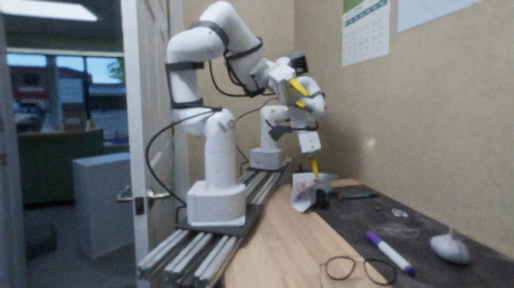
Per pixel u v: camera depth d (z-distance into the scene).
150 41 0.926
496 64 0.555
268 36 1.722
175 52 0.622
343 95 1.159
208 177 0.630
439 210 0.696
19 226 1.549
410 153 0.787
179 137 1.622
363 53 1.001
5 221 1.454
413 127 0.772
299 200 0.820
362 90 1.018
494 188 0.565
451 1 0.647
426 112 0.726
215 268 0.457
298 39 1.683
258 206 0.717
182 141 1.628
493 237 0.573
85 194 2.003
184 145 1.631
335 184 1.017
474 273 0.482
